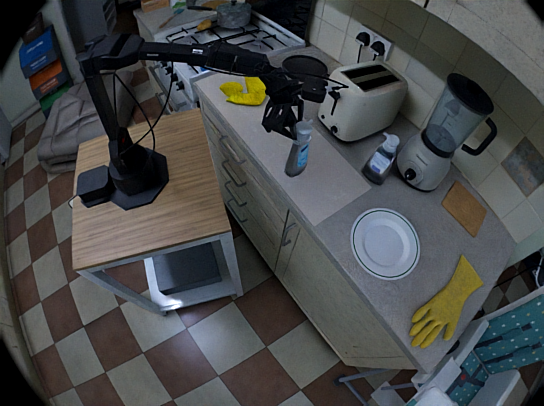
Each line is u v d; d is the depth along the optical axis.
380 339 0.732
